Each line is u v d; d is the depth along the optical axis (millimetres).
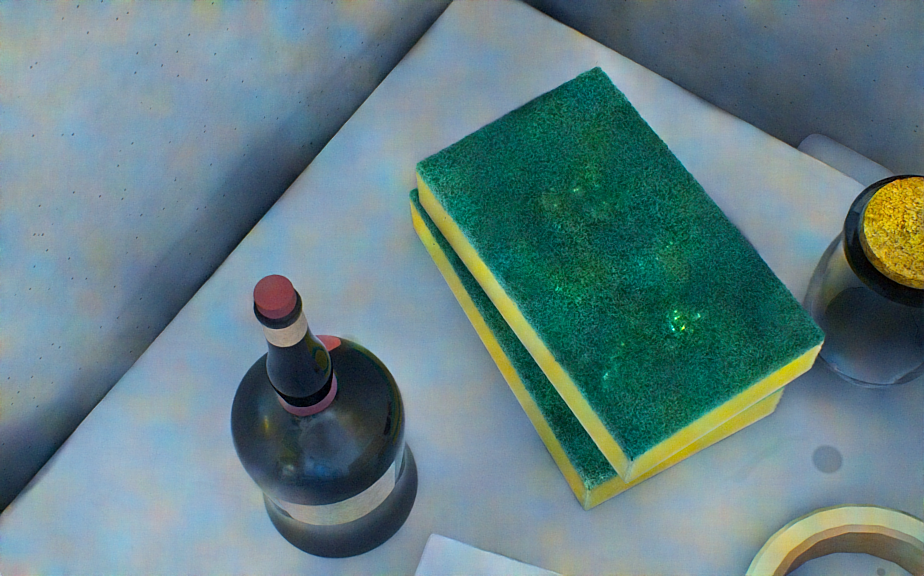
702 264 583
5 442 638
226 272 654
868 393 621
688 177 602
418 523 597
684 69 840
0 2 489
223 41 620
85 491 606
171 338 639
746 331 569
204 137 648
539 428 608
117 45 557
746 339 569
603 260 584
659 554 590
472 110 690
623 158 606
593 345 568
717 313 573
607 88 623
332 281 649
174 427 618
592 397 558
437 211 613
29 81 523
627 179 603
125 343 684
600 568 587
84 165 580
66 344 639
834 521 569
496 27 712
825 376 624
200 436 616
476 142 611
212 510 601
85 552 594
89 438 617
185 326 641
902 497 599
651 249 586
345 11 699
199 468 610
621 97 620
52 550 594
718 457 608
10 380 616
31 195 560
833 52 754
